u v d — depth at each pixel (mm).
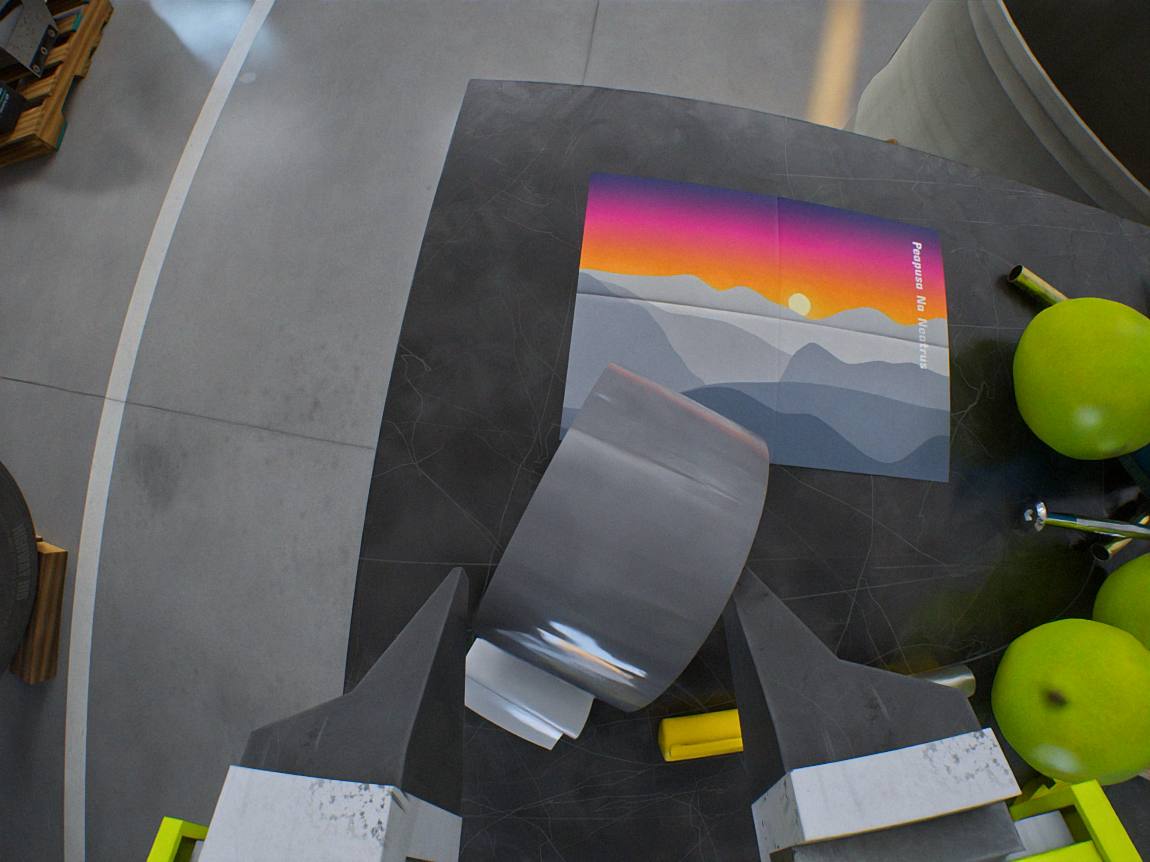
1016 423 189
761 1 1359
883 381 194
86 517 1248
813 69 1313
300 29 1441
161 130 1421
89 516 1247
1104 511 180
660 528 102
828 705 75
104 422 1283
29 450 1291
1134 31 477
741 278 203
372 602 194
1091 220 199
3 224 1431
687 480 107
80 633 1202
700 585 100
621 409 115
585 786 180
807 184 208
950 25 425
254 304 1298
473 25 1392
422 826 80
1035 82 339
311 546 1201
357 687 95
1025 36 582
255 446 1243
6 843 1117
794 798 64
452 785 97
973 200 203
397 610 193
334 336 1269
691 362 199
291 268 1305
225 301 1306
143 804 1124
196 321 1304
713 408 197
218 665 1172
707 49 1337
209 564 1209
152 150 1411
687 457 110
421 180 1317
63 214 1407
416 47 1391
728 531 103
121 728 1158
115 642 1193
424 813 82
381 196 1318
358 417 1237
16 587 1045
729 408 196
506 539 195
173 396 1278
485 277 209
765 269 203
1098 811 54
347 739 83
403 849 71
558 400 201
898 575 184
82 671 1186
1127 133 565
